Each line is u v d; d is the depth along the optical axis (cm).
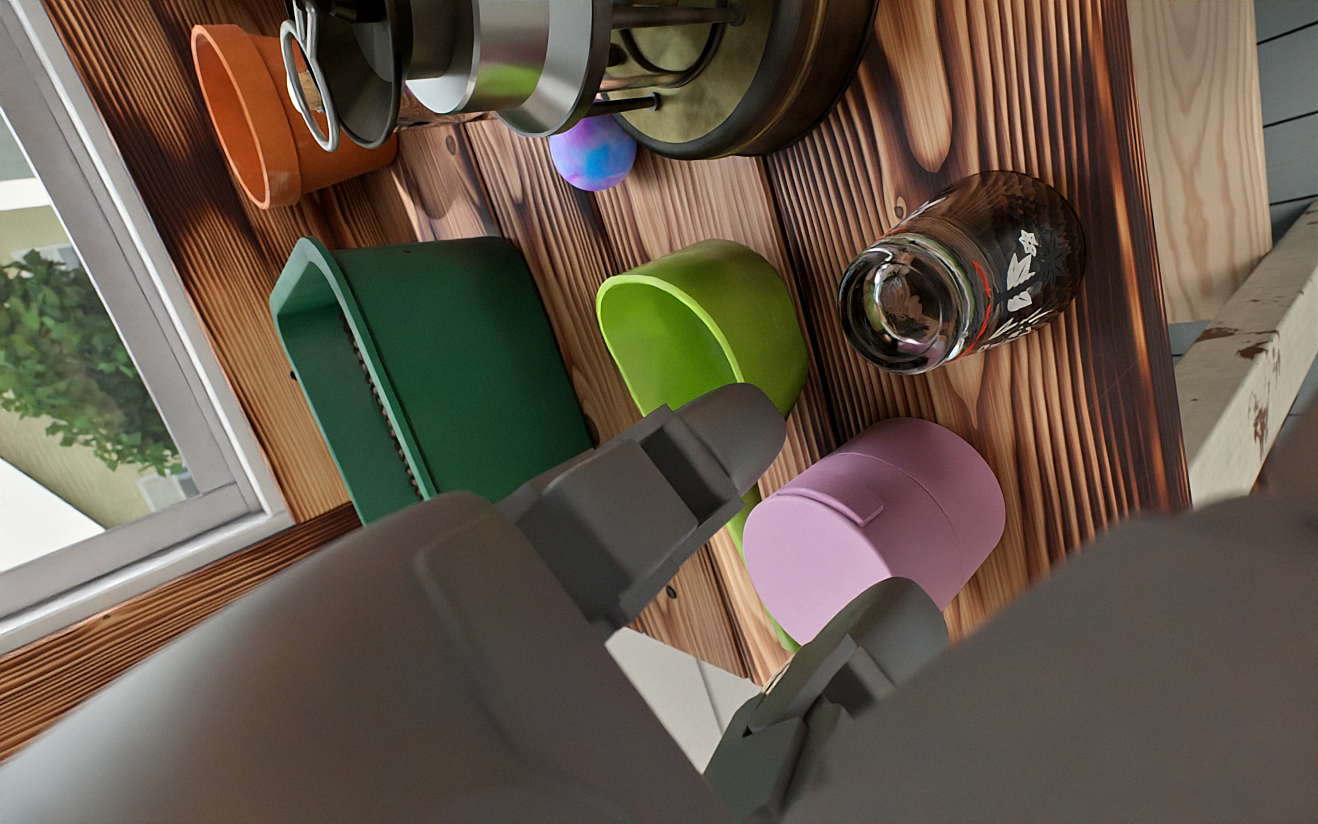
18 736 41.0
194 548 48.8
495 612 5.5
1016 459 19.9
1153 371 16.6
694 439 12.9
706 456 12.8
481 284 35.0
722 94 18.5
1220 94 57.3
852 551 17.7
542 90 15.4
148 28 45.4
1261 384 38.1
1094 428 17.9
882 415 23.1
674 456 13.0
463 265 34.6
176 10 45.8
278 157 38.5
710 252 21.3
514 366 35.9
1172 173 61.6
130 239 49.8
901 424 21.7
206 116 46.7
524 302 36.8
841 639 12.2
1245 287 51.2
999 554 21.6
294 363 46.0
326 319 46.4
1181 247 63.1
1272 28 70.6
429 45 13.7
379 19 13.8
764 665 34.9
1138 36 59.8
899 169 19.3
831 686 12.6
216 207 47.5
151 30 45.5
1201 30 56.8
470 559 5.8
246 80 36.5
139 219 46.3
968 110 17.2
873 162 19.8
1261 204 58.0
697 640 39.5
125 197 45.9
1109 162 15.4
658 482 11.0
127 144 44.5
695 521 11.0
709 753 79.2
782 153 22.1
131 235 48.8
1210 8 55.9
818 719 10.6
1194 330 85.0
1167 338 17.4
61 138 48.0
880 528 17.5
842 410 24.3
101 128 45.2
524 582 6.3
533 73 14.9
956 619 24.0
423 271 33.0
